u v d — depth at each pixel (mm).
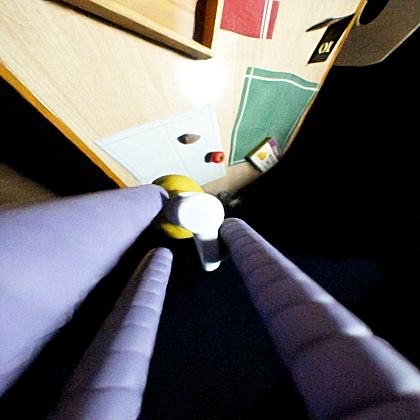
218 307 2056
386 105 1567
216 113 391
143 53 245
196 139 399
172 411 1416
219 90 348
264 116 475
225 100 374
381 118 1648
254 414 1335
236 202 654
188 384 1539
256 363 1629
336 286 2185
